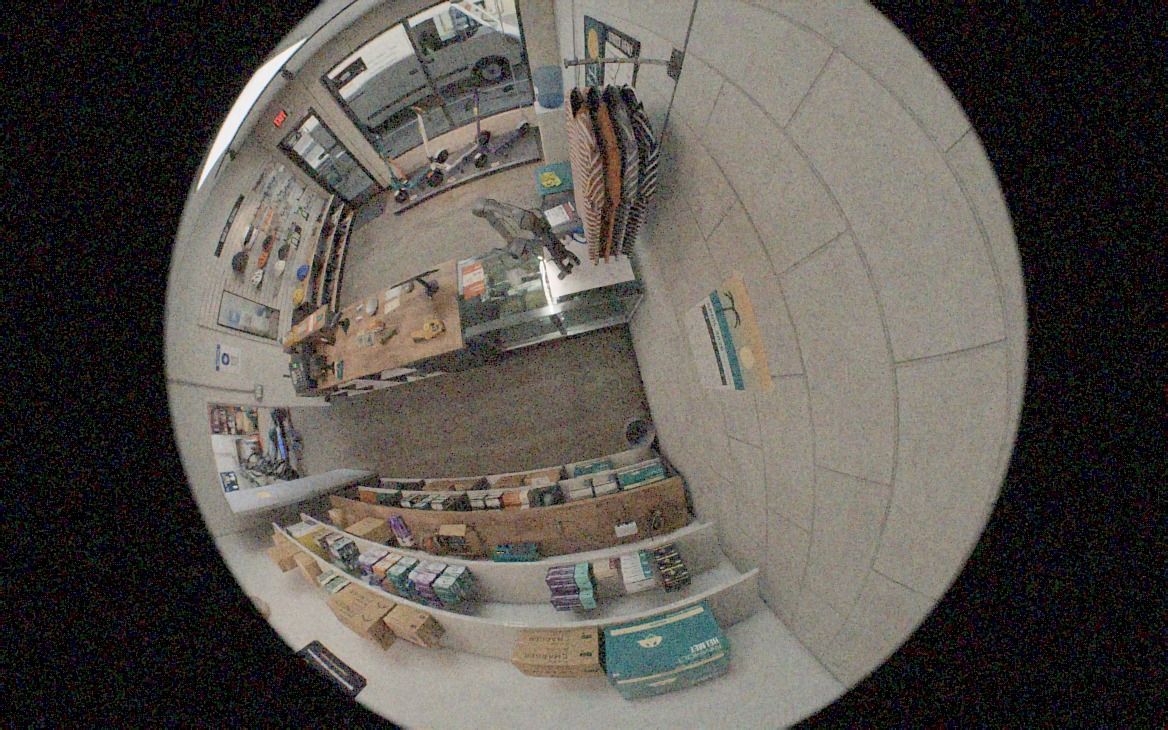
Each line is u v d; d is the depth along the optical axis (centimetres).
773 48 13.0
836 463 27.7
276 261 117.7
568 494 155.3
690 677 17.1
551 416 211.4
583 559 74.4
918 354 12.3
